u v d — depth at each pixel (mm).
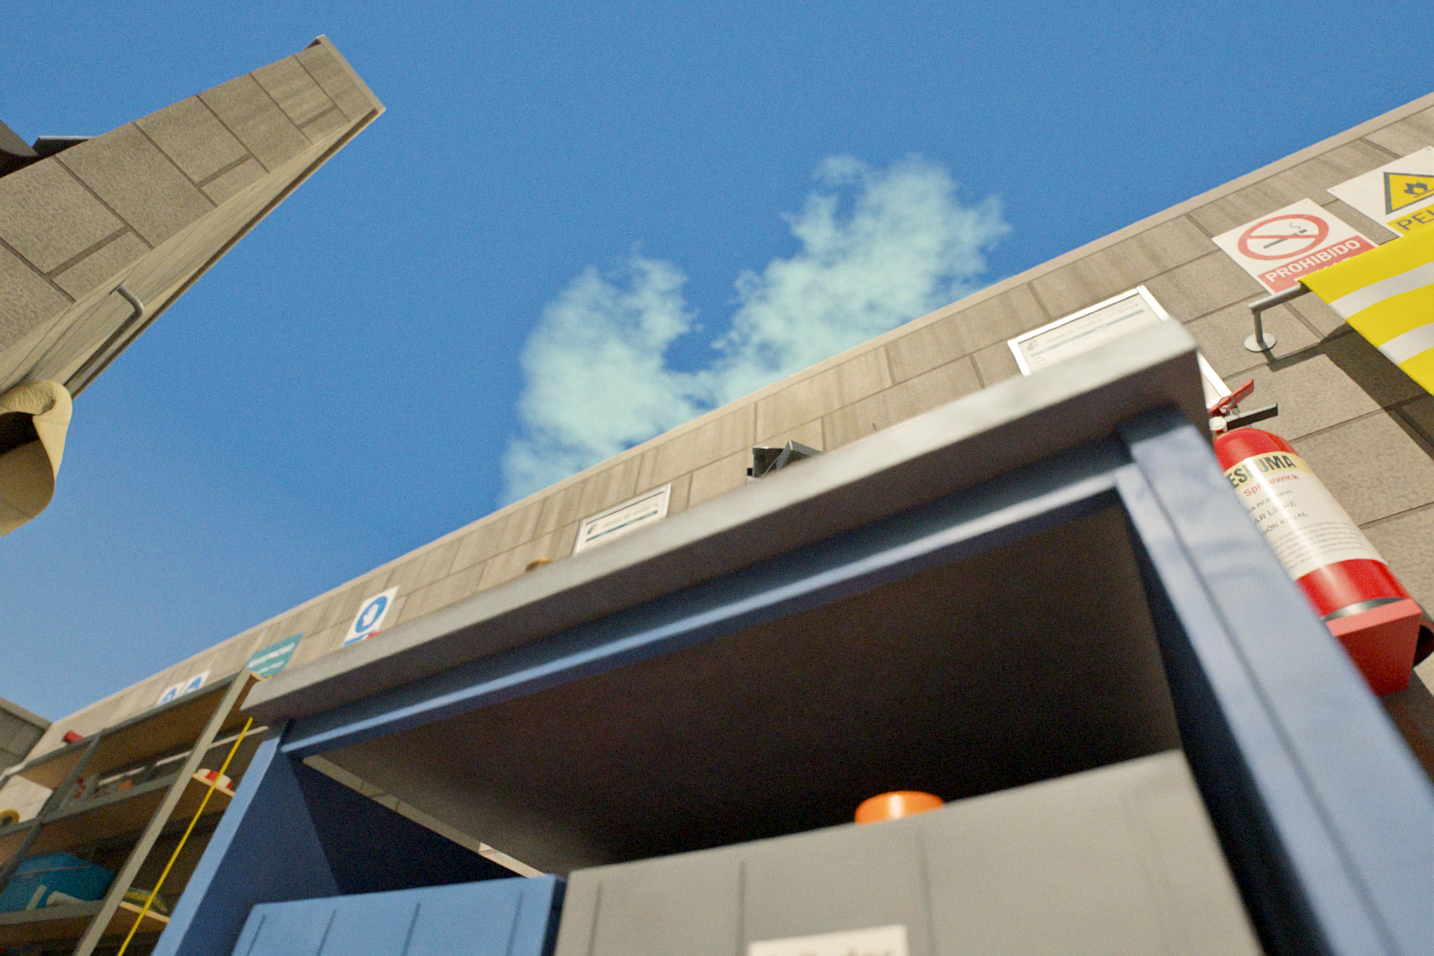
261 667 2774
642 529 583
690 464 2040
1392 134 1413
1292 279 1306
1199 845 302
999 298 1789
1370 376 1086
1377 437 1015
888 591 565
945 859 362
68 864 2052
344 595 2793
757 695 679
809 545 529
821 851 404
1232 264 1424
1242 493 915
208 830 2127
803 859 406
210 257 2198
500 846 1017
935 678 646
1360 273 1099
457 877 873
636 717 721
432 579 2444
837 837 404
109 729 2528
